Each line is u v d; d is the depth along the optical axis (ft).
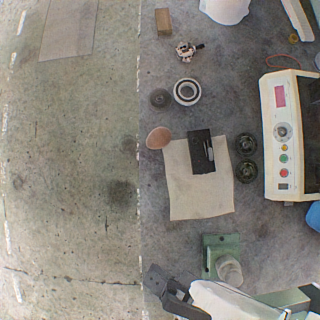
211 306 0.569
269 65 2.087
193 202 2.058
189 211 2.054
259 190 2.060
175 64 2.104
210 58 2.104
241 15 2.032
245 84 2.094
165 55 2.107
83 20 5.021
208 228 2.052
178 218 2.052
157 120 2.087
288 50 2.105
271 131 1.874
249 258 2.038
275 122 1.842
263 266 2.034
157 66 2.104
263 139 2.075
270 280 2.027
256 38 2.111
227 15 1.979
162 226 2.055
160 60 2.106
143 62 2.106
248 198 2.058
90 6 5.035
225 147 2.070
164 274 0.784
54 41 5.008
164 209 2.060
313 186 1.669
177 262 2.043
